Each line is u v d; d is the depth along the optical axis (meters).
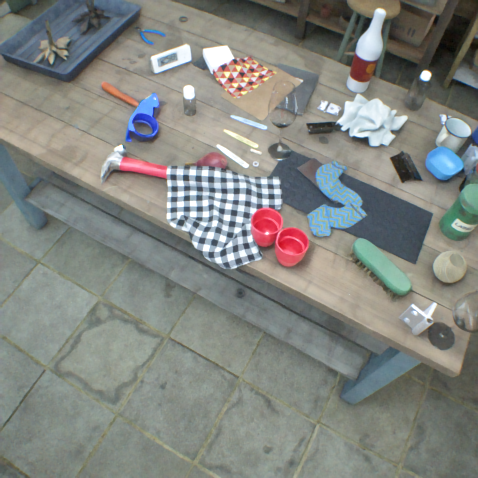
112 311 1.814
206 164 1.158
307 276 1.062
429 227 1.164
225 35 1.548
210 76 1.423
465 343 0.998
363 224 1.150
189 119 1.314
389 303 1.039
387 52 2.894
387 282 1.016
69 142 1.235
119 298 1.845
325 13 2.719
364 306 1.031
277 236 1.010
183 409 1.632
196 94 1.373
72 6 1.593
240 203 1.153
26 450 1.511
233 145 1.271
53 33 1.498
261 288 1.649
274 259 1.080
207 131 1.293
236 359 1.743
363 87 1.410
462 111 2.634
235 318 1.833
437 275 1.058
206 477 1.515
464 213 1.058
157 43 1.500
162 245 1.718
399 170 1.255
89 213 1.773
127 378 1.677
